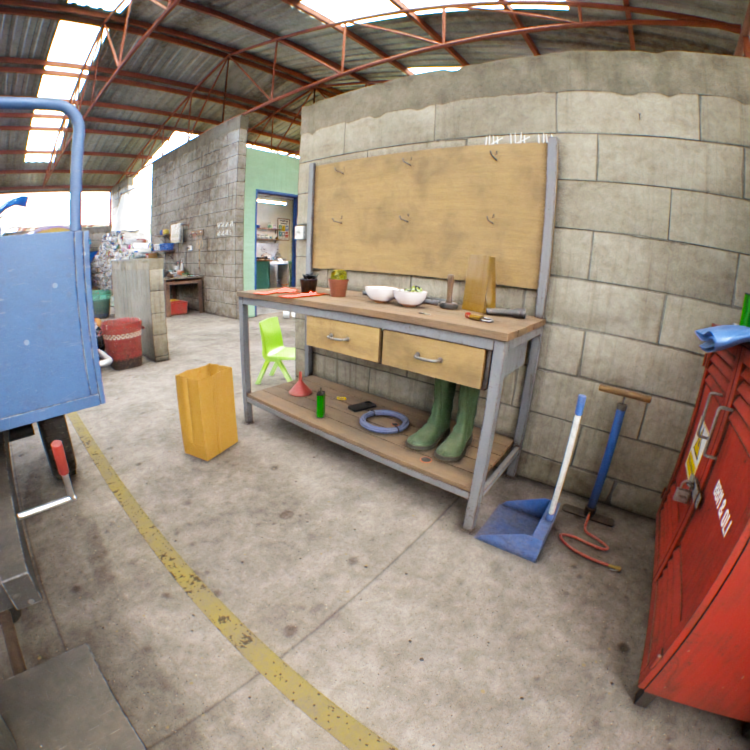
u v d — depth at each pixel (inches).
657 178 45.21
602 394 58.44
